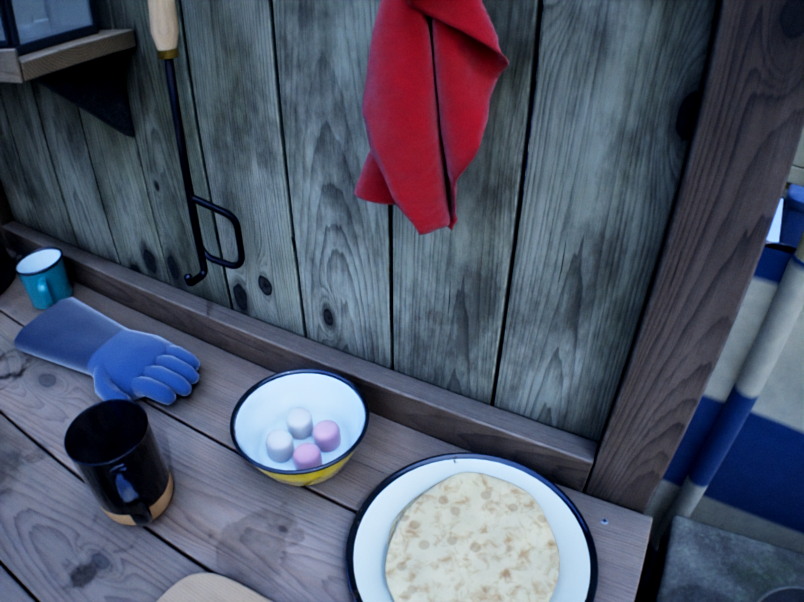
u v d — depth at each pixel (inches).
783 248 35.47
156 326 31.08
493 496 20.93
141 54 22.86
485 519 20.06
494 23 15.53
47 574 18.12
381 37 14.20
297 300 26.39
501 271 20.06
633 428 19.35
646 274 17.42
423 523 19.96
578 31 14.57
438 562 18.57
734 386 24.39
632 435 19.53
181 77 22.45
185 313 29.68
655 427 18.85
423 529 19.72
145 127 25.24
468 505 20.59
